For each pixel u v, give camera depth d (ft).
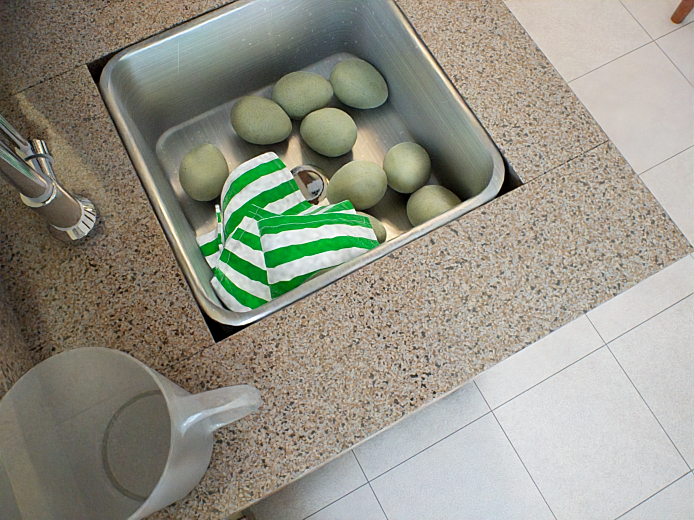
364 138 2.498
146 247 1.814
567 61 5.534
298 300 1.765
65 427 1.642
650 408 4.502
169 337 1.723
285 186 2.277
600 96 5.407
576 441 4.428
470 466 4.376
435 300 1.754
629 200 1.856
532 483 4.334
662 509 4.270
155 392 1.672
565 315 1.737
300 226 1.898
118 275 1.785
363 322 1.734
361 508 4.287
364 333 1.723
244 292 2.054
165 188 2.157
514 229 1.826
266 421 1.644
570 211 1.845
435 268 1.787
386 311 1.744
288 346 1.712
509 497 4.304
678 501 4.286
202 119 2.533
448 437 4.444
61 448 1.606
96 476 1.600
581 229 1.825
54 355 1.708
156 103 2.332
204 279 1.890
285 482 1.593
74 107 1.979
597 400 4.525
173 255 1.806
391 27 2.154
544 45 5.594
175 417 1.649
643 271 1.779
